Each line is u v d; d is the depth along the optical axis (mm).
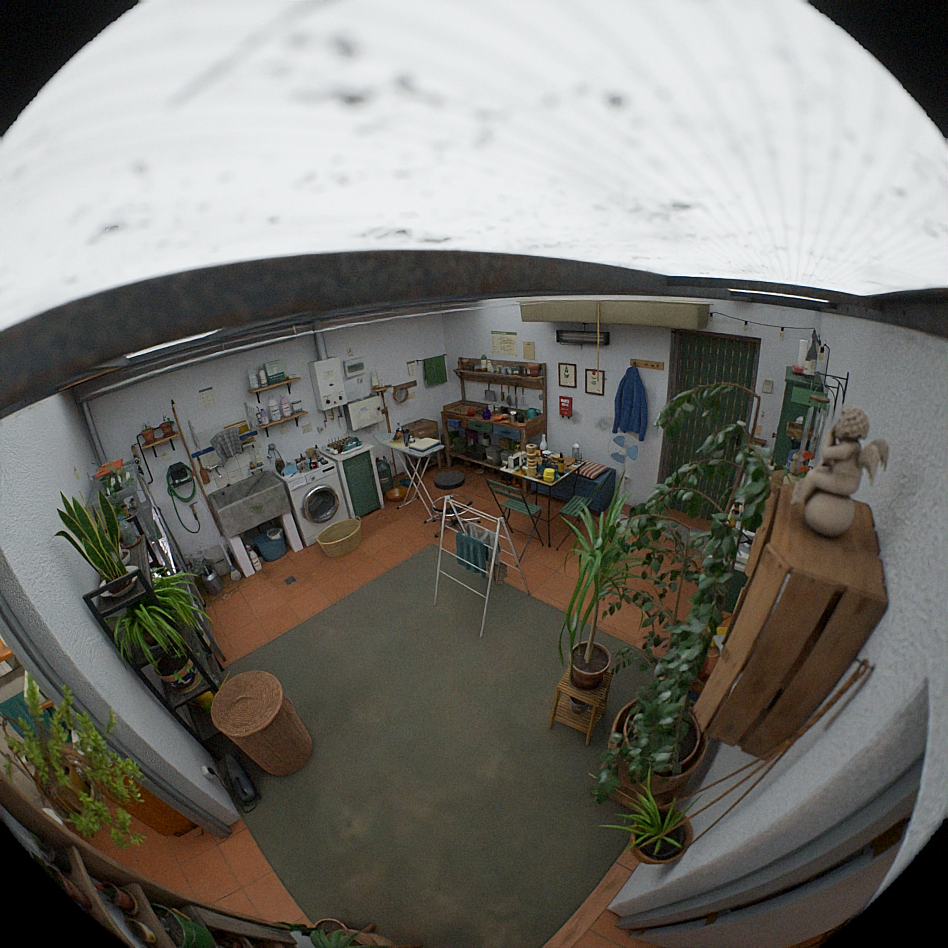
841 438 482
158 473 3234
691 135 113
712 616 827
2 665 856
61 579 1112
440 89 89
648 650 1527
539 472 3804
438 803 1736
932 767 99
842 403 1116
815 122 67
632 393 3813
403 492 5114
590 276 672
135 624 1464
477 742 2086
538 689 2405
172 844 1247
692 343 3416
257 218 195
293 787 1783
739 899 391
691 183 179
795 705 520
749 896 368
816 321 2378
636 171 171
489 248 504
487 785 1824
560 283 608
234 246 248
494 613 3108
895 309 493
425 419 5588
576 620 1245
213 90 58
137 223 130
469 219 304
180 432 3287
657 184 191
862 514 566
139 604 1581
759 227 260
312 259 317
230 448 3392
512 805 1700
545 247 516
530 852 1443
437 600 3301
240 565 3691
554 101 98
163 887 372
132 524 2283
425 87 87
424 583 3519
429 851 1478
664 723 809
